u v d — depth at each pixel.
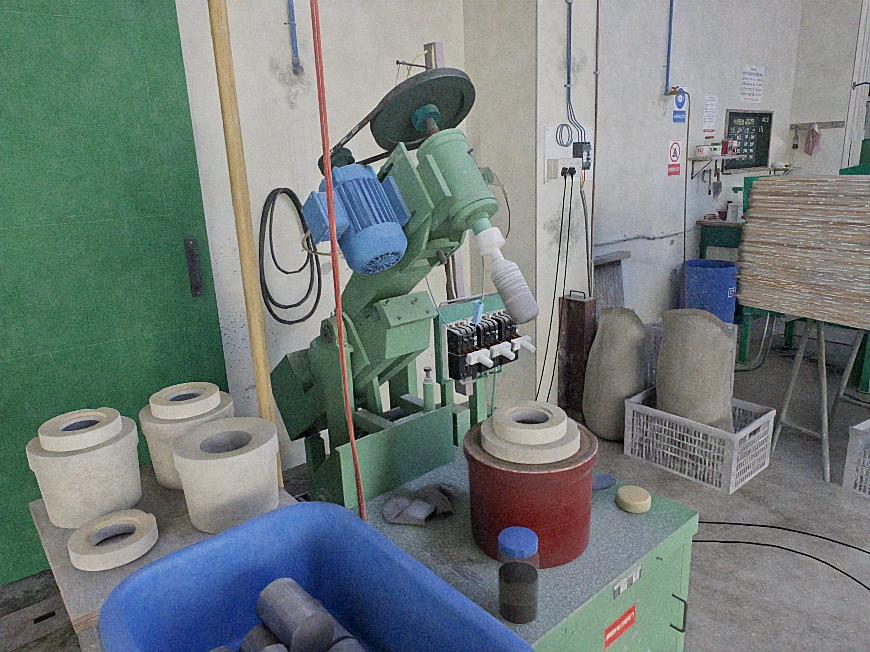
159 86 2.095
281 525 1.055
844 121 5.429
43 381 2.061
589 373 3.014
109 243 2.097
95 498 1.202
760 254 2.449
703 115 4.732
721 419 2.634
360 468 1.419
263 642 0.909
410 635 0.896
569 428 1.225
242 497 1.160
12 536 2.096
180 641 0.947
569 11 2.837
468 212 1.187
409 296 1.474
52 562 1.107
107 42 1.984
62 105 1.946
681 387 2.602
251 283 1.285
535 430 1.157
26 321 2.001
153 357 2.252
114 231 2.099
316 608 0.891
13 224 1.929
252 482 1.166
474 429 1.298
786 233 2.340
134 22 2.017
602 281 4.167
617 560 1.202
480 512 1.213
